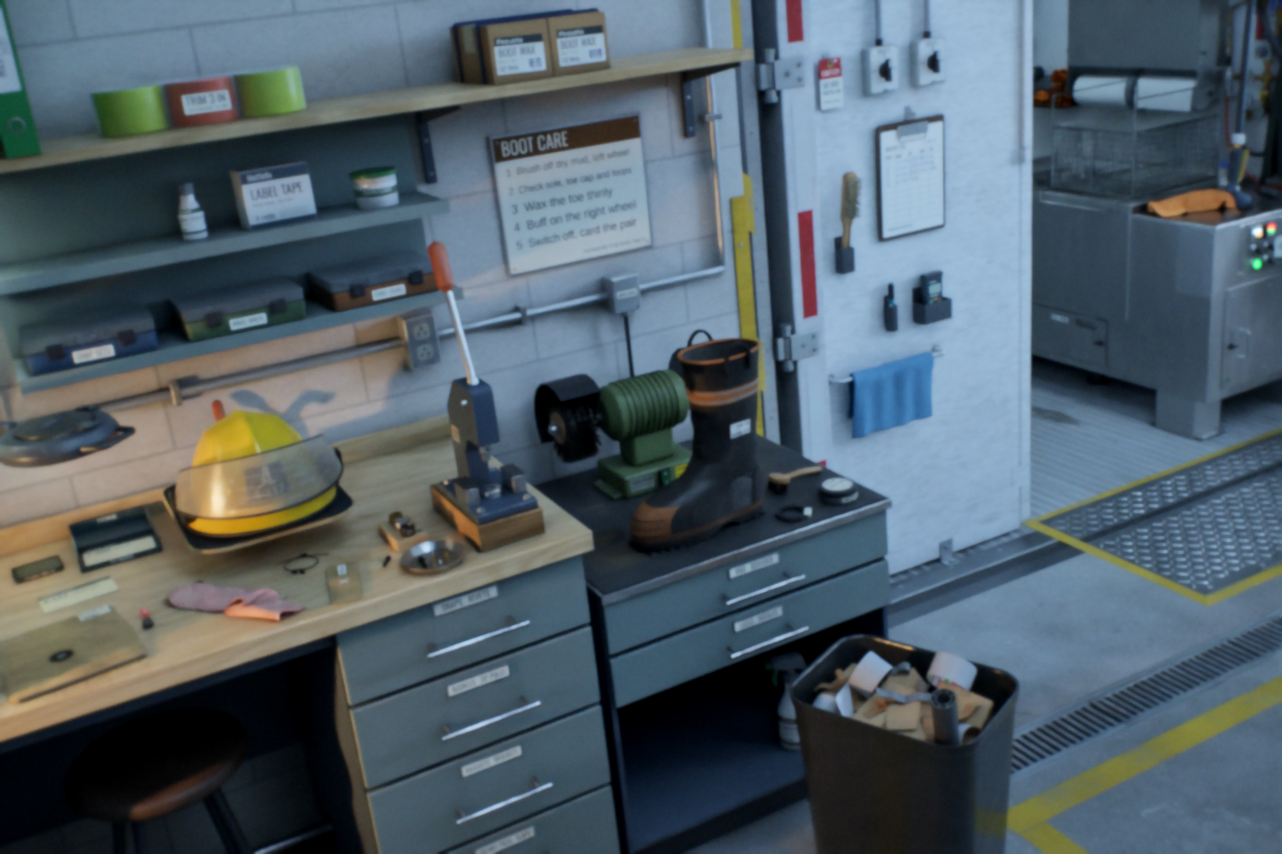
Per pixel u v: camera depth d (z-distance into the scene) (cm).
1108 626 355.9
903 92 347.3
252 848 295.1
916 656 260.4
